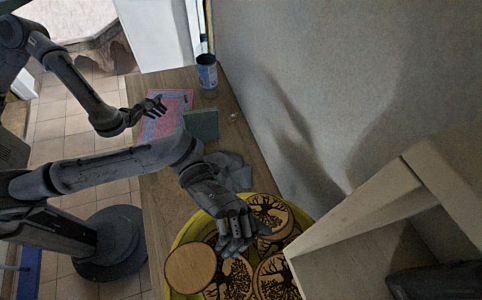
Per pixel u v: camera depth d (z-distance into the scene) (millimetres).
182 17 2107
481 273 190
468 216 84
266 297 358
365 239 345
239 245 380
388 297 307
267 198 489
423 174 96
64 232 1219
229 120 1123
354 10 354
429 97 284
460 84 250
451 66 253
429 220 330
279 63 638
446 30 248
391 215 203
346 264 327
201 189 397
